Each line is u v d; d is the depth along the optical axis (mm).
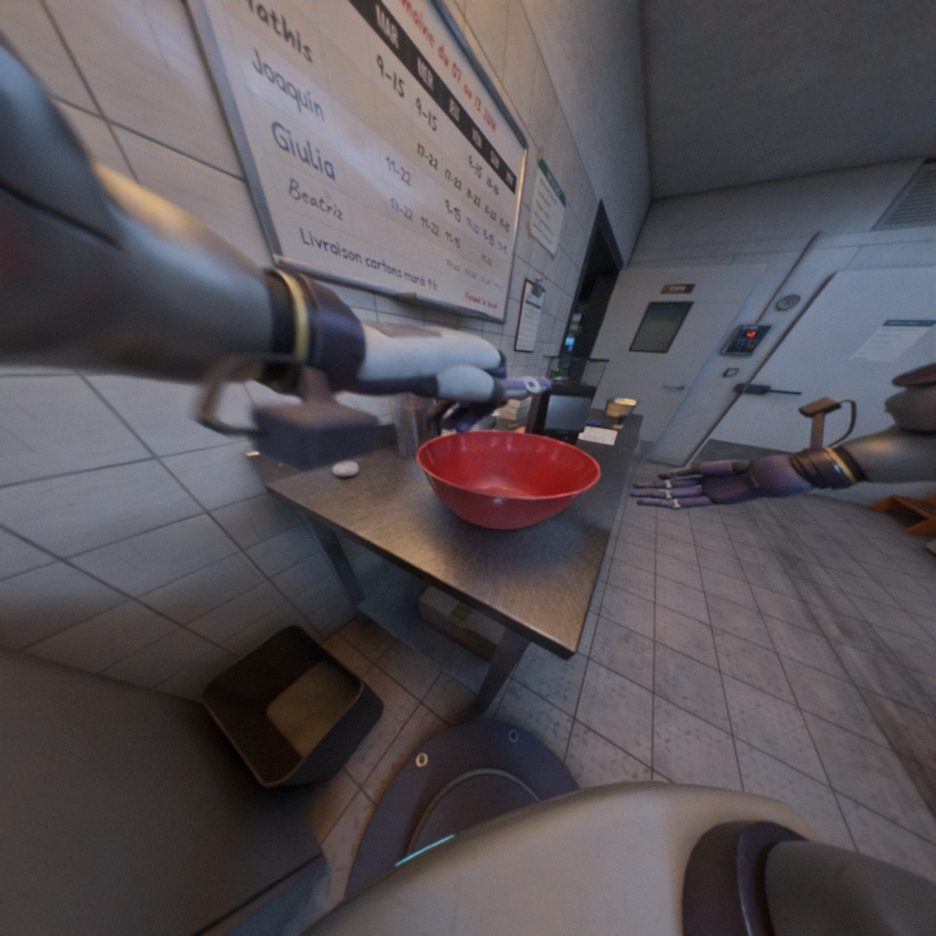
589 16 700
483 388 169
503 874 180
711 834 197
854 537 1734
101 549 379
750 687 875
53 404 299
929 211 1435
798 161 1450
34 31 219
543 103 698
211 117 304
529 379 203
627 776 669
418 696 794
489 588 318
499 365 185
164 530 429
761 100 1137
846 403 1900
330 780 631
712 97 1139
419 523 426
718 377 2218
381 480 551
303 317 94
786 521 1865
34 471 308
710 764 699
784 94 1106
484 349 165
